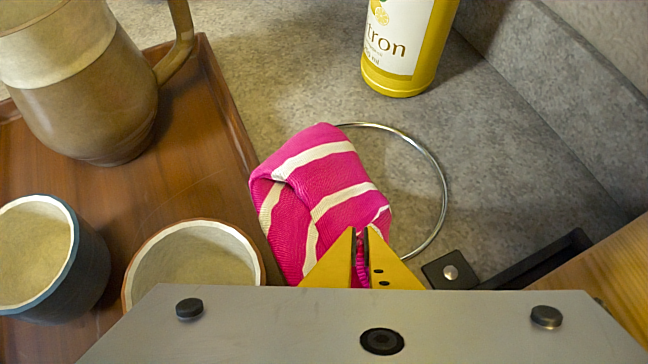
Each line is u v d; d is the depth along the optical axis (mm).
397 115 296
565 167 272
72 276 176
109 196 258
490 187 265
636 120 218
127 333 73
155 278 192
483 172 270
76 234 180
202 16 358
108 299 224
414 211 257
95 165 267
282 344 68
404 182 267
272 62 325
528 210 256
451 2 229
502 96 305
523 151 279
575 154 277
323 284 124
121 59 210
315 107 301
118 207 254
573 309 72
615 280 101
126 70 216
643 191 231
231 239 188
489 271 236
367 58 289
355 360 63
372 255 149
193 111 292
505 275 218
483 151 279
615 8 210
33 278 216
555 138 284
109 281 230
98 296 203
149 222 248
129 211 252
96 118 213
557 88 267
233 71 321
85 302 194
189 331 73
